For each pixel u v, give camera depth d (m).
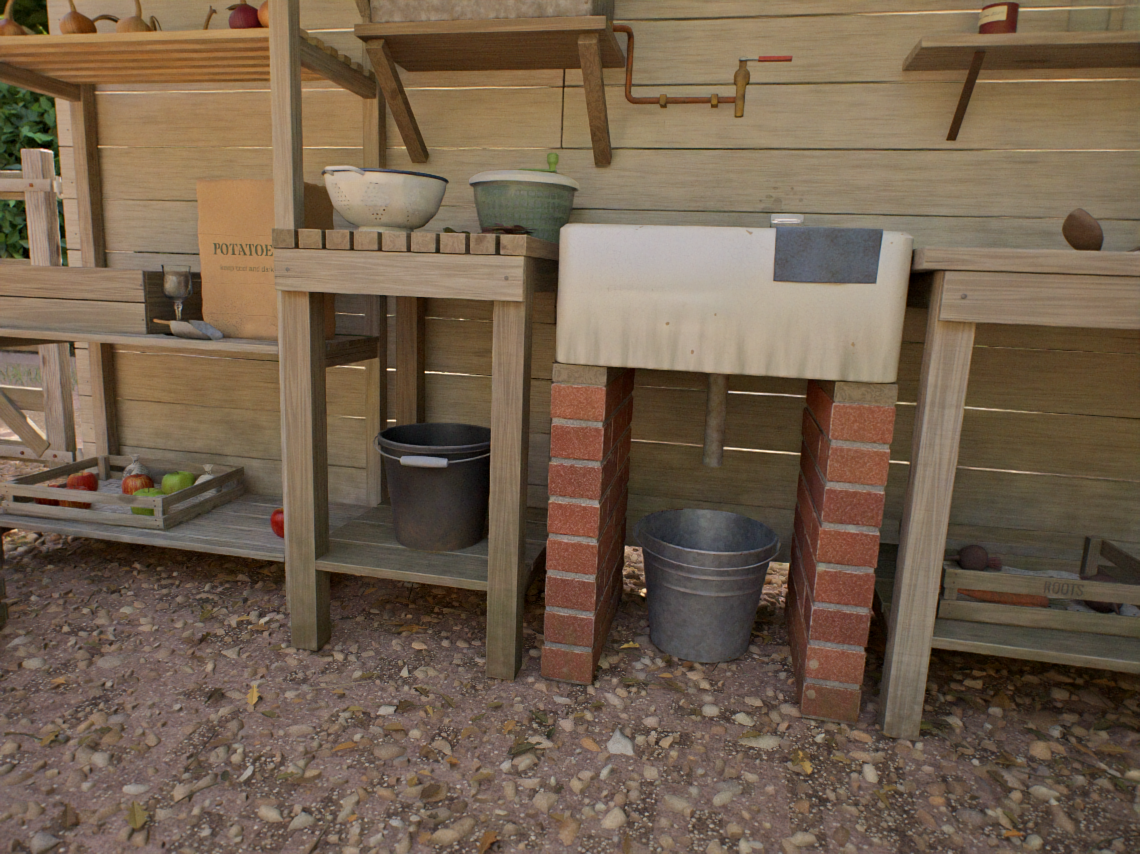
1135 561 1.455
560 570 1.460
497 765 1.251
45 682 1.442
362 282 1.401
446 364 2.053
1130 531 1.768
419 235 1.357
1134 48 1.488
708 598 1.553
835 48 1.725
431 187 1.458
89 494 1.874
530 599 1.891
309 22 1.970
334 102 1.995
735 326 1.303
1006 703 1.479
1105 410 1.735
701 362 1.326
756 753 1.312
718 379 1.608
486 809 1.147
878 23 1.698
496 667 1.503
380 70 1.715
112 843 1.048
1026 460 1.790
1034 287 1.169
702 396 1.925
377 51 1.672
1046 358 1.742
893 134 1.729
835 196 1.778
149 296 1.793
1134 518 1.761
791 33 1.739
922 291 1.367
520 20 1.579
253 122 2.052
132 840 1.054
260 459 2.228
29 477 1.995
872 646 1.718
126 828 1.065
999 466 1.805
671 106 1.819
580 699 1.445
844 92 1.735
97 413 2.263
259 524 1.938
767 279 1.279
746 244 1.276
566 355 1.375
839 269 1.246
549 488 1.436
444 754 1.275
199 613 1.756
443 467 1.543
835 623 1.365
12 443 2.554
